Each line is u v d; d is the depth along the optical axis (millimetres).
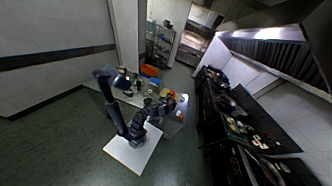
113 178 1073
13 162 928
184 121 1036
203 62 3627
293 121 1112
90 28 1586
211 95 1890
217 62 3488
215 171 1332
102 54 2014
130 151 659
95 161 1130
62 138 1188
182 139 1747
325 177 790
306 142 959
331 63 620
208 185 1331
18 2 893
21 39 988
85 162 1095
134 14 1638
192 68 5485
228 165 1076
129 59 2369
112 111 346
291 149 934
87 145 1218
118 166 1165
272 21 748
